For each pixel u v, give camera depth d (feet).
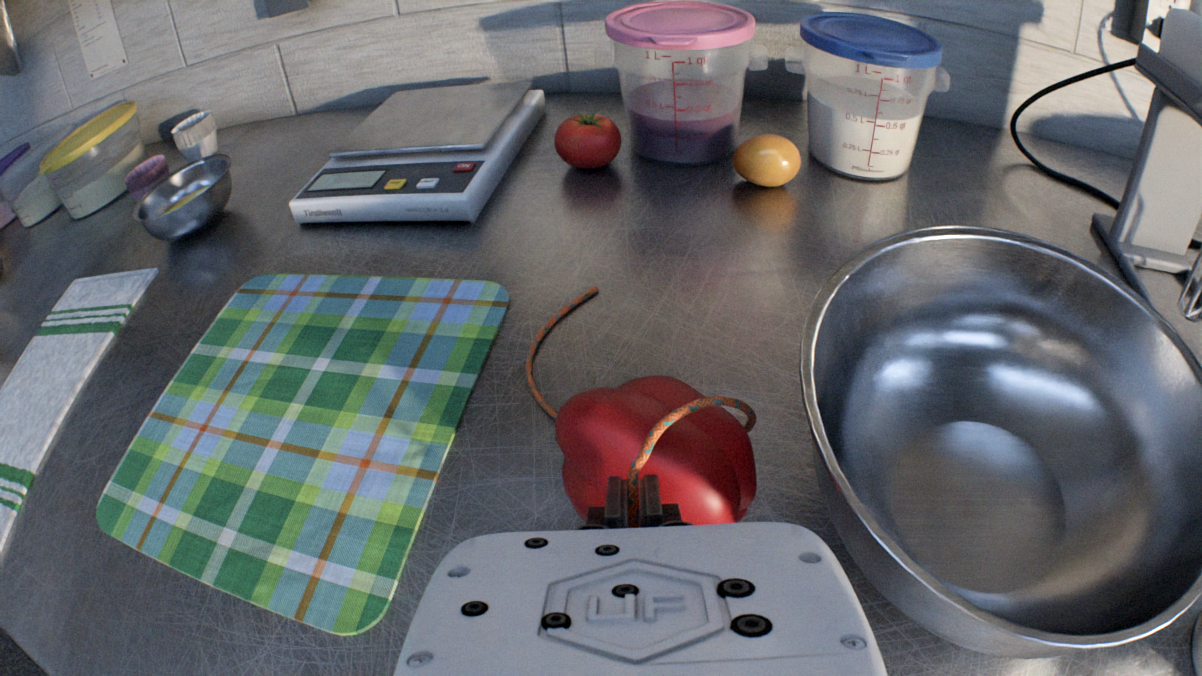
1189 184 1.190
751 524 0.517
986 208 1.601
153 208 1.834
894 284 1.029
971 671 0.736
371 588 0.919
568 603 0.411
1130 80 1.681
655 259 1.496
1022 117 1.976
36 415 1.234
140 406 1.258
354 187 1.713
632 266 1.482
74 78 2.474
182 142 2.237
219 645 0.832
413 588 0.930
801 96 2.175
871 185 1.699
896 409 1.059
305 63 2.373
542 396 1.213
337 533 0.995
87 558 0.932
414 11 2.162
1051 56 1.759
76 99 2.587
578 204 1.698
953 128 1.992
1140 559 0.691
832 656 0.327
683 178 1.764
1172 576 0.567
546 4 2.088
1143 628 0.455
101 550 0.951
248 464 1.110
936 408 1.073
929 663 0.762
